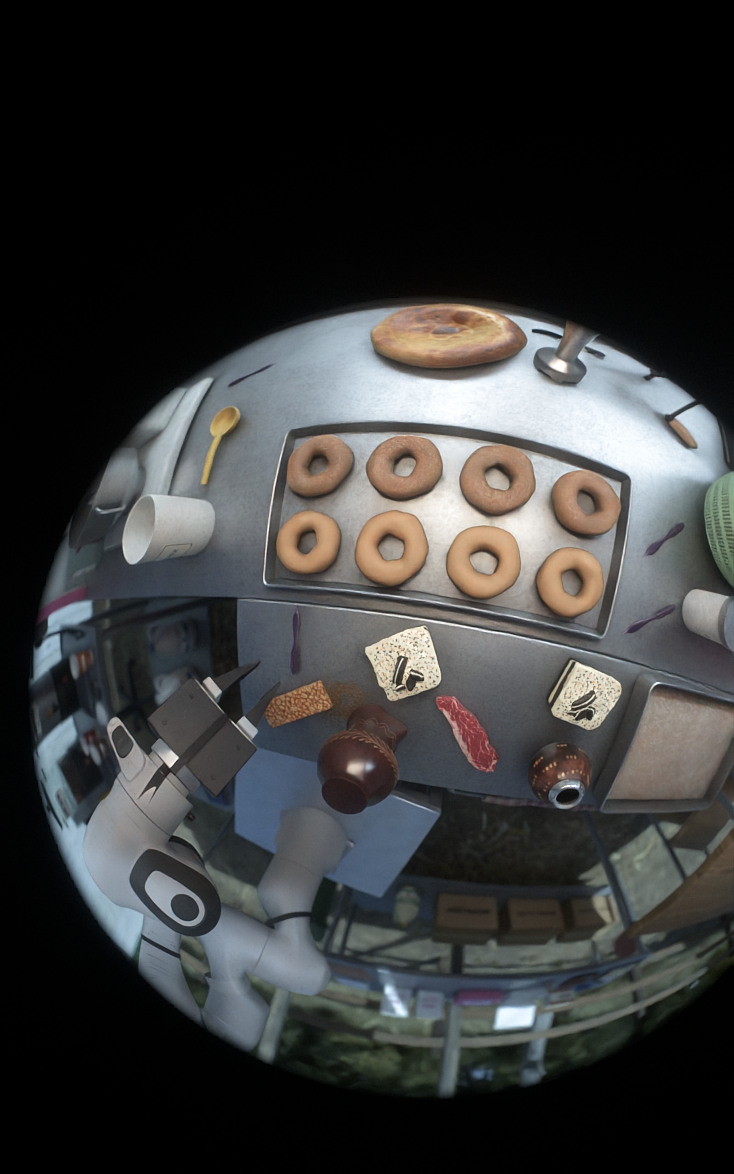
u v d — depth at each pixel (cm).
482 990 112.8
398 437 27.2
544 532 32.9
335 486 30.9
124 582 38.2
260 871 220.4
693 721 39.1
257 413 26.9
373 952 270.4
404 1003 106.2
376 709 43.2
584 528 29.8
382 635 40.0
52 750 79.6
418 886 167.9
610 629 37.0
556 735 43.6
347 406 27.5
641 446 25.7
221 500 33.0
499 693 41.8
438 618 38.6
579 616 36.4
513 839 175.3
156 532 23.6
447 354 20.4
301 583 36.6
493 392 25.6
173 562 36.9
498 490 29.2
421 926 229.6
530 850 178.7
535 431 27.7
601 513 28.8
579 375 20.2
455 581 34.4
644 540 31.6
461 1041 154.7
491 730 44.1
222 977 24.7
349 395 26.6
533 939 152.9
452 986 109.9
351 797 31.6
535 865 184.8
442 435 28.9
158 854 18.5
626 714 40.5
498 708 42.7
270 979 29.9
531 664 39.9
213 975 24.8
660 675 38.6
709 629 28.9
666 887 201.2
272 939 35.2
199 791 156.7
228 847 212.9
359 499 32.9
